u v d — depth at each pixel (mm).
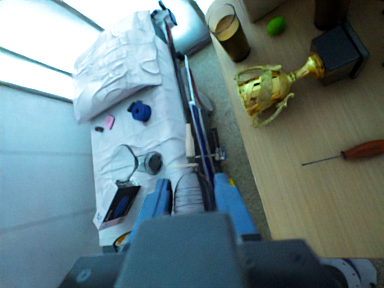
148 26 902
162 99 827
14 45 1169
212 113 1423
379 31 342
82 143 1870
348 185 345
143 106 819
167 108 819
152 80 836
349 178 345
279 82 357
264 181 427
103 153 1043
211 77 1461
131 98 951
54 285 1349
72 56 1350
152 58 853
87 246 1612
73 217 1592
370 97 340
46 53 1277
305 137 391
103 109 1006
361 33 356
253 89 377
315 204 370
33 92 1626
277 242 70
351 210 339
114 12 1107
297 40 418
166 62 943
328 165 364
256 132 448
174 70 993
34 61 1316
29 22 1055
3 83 1449
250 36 481
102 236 967
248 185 1218
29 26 1077
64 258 1450
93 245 1655
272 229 408
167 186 139
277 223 404
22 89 1560
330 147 365
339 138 359
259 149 440
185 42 1459
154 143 827
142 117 827
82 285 61
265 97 373
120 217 852
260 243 70
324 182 365
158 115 829
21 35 1117
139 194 848
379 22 343
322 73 335
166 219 58
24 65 1334
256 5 429
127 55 845
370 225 323
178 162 756
